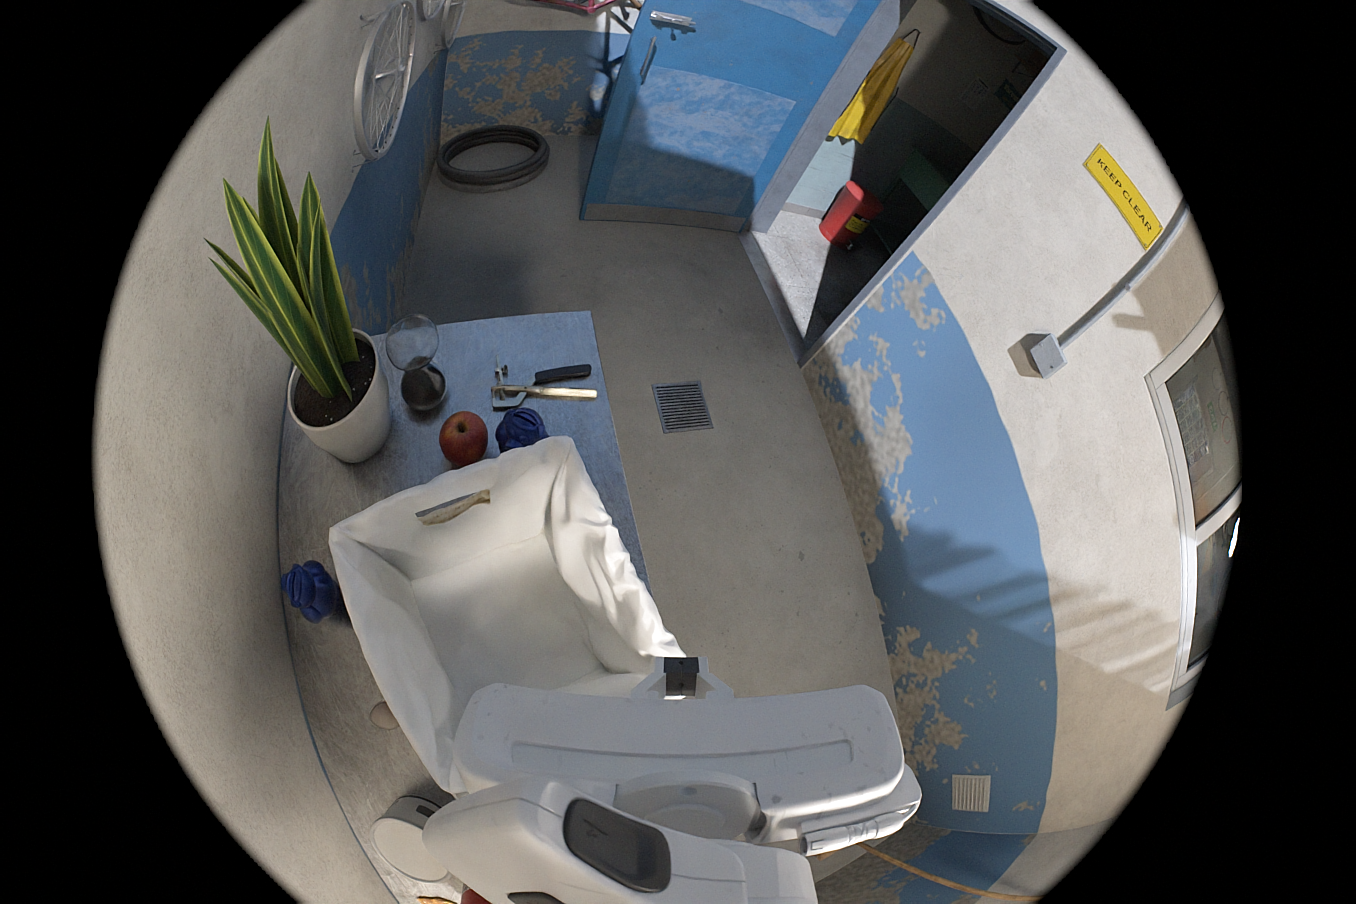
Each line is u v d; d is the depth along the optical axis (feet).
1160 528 1.547
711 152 5.666
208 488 0.886
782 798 0.415
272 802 0.526
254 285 0.719
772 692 4.641
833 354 5.849
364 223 2.937
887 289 4.690
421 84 3.616
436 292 5.361
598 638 1.586
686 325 6.278
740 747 0.517
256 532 1.268
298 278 0.936
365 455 1.697
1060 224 2.209
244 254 0.587
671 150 5.533
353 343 1.415
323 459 1.676
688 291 6.560
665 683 0.735
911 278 4.294
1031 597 3.104
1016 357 3.184
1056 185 2.046
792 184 6.646
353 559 1.066
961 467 4.054
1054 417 2.839
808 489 5.819
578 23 4.921
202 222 0.567
